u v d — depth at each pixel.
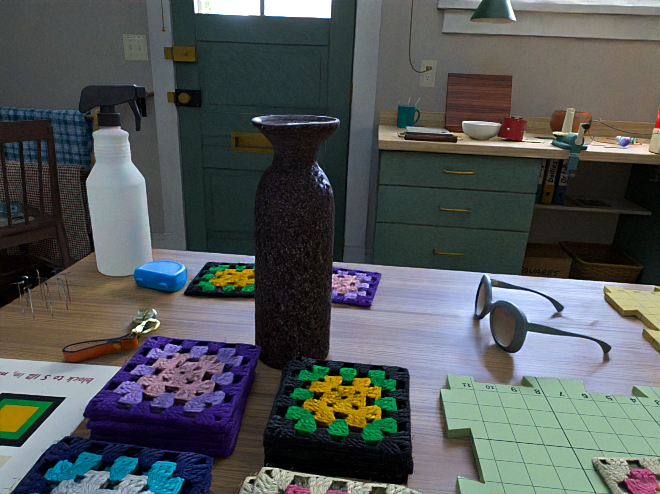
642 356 0.613
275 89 2.271
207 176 2.453
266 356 0.552
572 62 2.125
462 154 1.727
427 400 0.510
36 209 2.174
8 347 0.572
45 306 0.673
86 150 2.247
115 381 0.447
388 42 2.169
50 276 2.572
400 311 0.704
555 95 2.177
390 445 0.400
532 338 0.645
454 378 0.533
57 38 2.301
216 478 0.401
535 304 0.746
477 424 0.463
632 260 2.107
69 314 0.654
